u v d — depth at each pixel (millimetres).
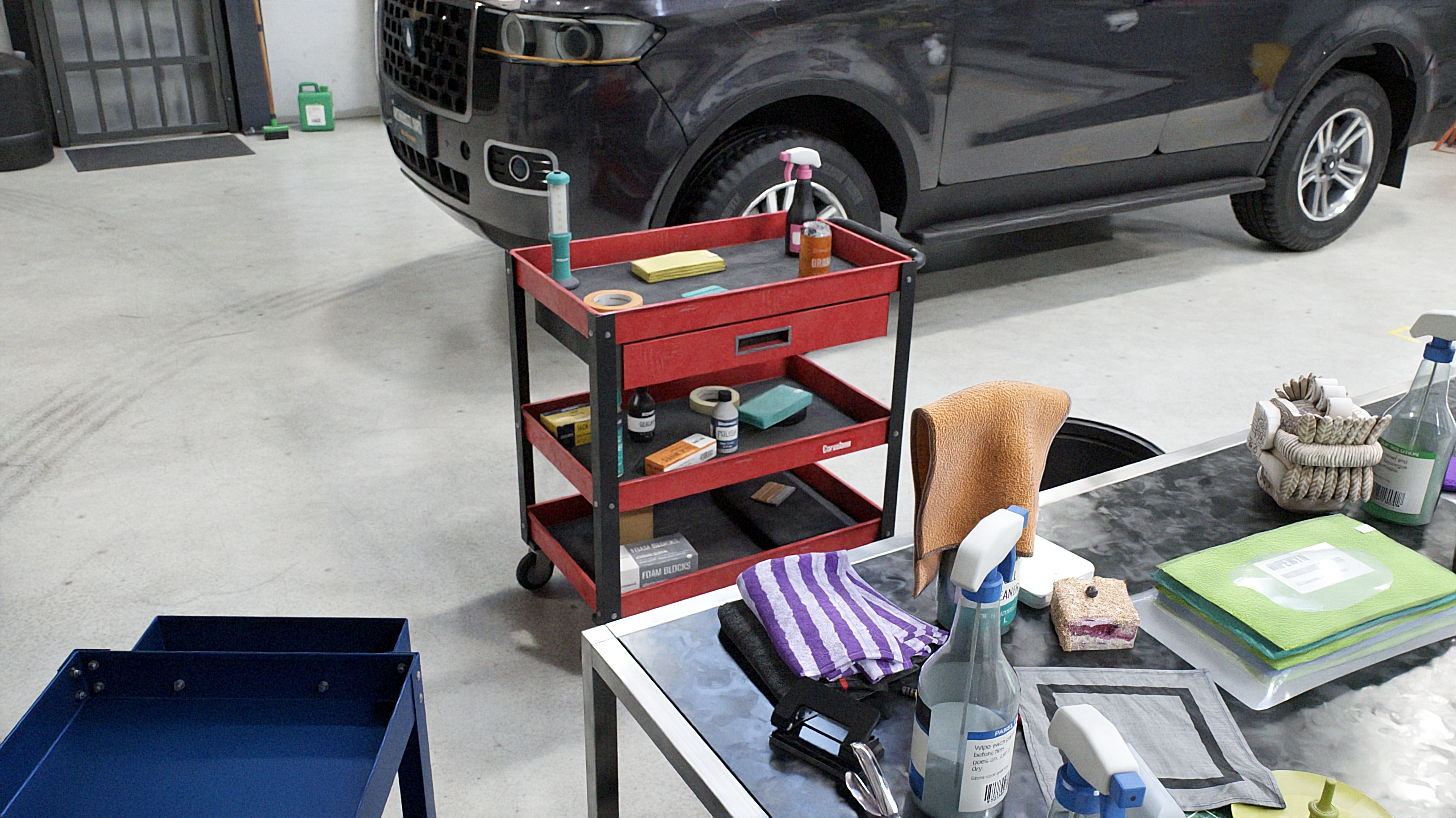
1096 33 4402
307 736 1350
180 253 5274
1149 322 4739
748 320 2511
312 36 7534
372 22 7681
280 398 3946
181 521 3233
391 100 4380
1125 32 4472
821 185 4072
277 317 4603
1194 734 1260
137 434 3691
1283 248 5661
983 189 4448
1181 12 4579
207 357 4241
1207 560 1464
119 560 3055
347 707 1396
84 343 4333
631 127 3666
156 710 1385
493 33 3807
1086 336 4590
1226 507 1701
